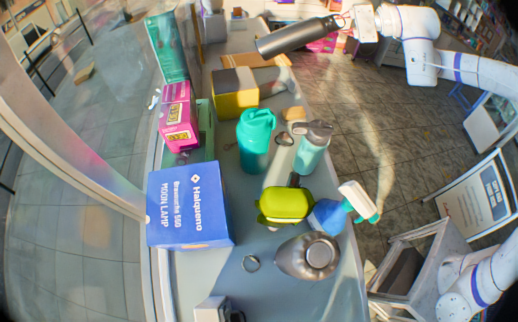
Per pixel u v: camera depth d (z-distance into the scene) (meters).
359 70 1.890
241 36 1.144
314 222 0.490
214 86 0.650
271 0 1.565
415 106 1.628
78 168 0.248
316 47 1.972
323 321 0.383
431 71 0.332
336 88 1.685
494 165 0.479
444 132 1.449
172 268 0.471
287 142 0.693
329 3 1.489
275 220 0.318
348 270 0.460
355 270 0.457
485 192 0.535
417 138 1.392
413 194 1.117
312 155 0.502
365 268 0.894
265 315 0.405
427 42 0.307
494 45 1.314
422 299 0.370
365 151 1.317
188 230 0.339
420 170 1.219
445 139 1.397
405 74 1.972
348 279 0.445
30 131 0.141
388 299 0.506
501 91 0.160
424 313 0.334
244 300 0.430
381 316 0.637
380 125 1.456
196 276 0.463
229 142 0.694
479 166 0.599
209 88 0.852
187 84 0.495
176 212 0.356
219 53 1.022
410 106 1.620
